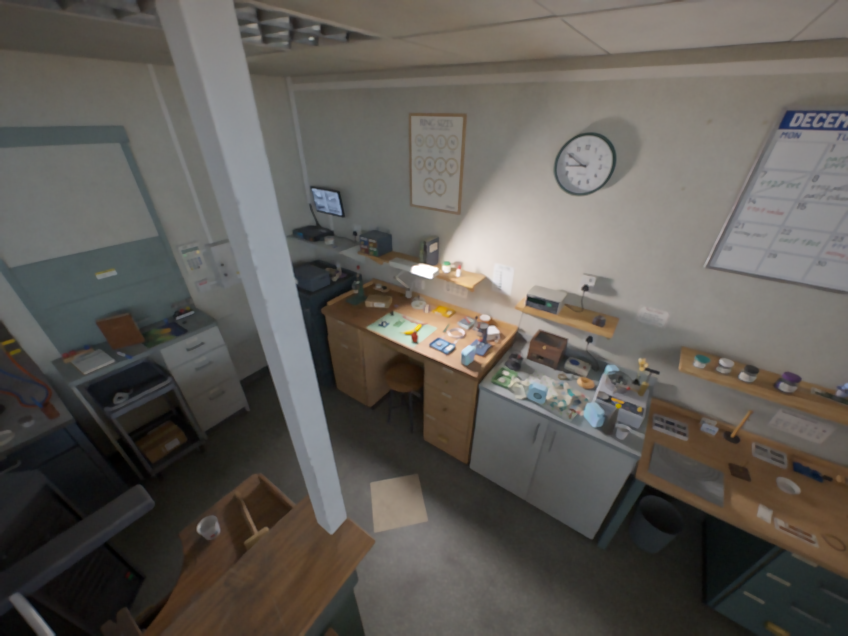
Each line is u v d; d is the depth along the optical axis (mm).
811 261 1415
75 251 1997
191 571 1137
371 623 1756
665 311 1823
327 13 941
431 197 2340
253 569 859
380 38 1234
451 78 1909
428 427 2531
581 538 2124
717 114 1394
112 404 2077
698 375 1652
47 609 1389
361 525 2174
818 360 1550
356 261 3115
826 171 1287
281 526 950
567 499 2016
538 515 2243
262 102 2576
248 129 432
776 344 1613
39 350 2005
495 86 1821
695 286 1698
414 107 2137
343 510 941
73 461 1834
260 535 1202
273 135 2722
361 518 2211
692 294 1720
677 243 1663
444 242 2458
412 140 2232
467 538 2115
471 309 2586
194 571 1137
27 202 1788
